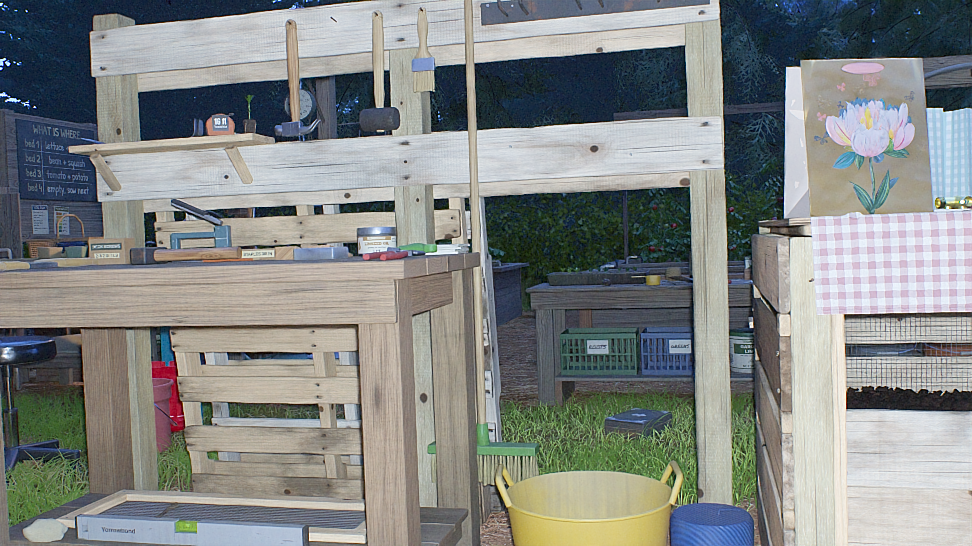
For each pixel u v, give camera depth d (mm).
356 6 2502
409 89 2496
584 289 4609
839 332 1596
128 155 2698
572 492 2290
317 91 5346
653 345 4937
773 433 1860
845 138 1850
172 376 4319
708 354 2335
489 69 15915
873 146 1853
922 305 1544
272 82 16286
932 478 1593
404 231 2520
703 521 2146
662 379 4564
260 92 16887
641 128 2330
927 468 1594
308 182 2561
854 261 1565
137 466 2765
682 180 2417
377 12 2458
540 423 4144
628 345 4679
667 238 8679
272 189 2589
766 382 2178
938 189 2142
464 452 2316
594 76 15028
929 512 1597
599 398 4655
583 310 6254
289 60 2518
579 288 4615
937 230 1532
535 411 4352
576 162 2375
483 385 2424
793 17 14700
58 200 6576
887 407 2246
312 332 2799
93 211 6961
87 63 15165
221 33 2605
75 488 3037
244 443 2938
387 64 2602
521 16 2385
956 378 2470
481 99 15623
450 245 2239
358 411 3011
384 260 1815
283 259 2308
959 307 1530
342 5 2511
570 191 2495
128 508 2420
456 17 2434
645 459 3320
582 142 2369
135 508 2411
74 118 17417
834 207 1842
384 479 1841
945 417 1583
